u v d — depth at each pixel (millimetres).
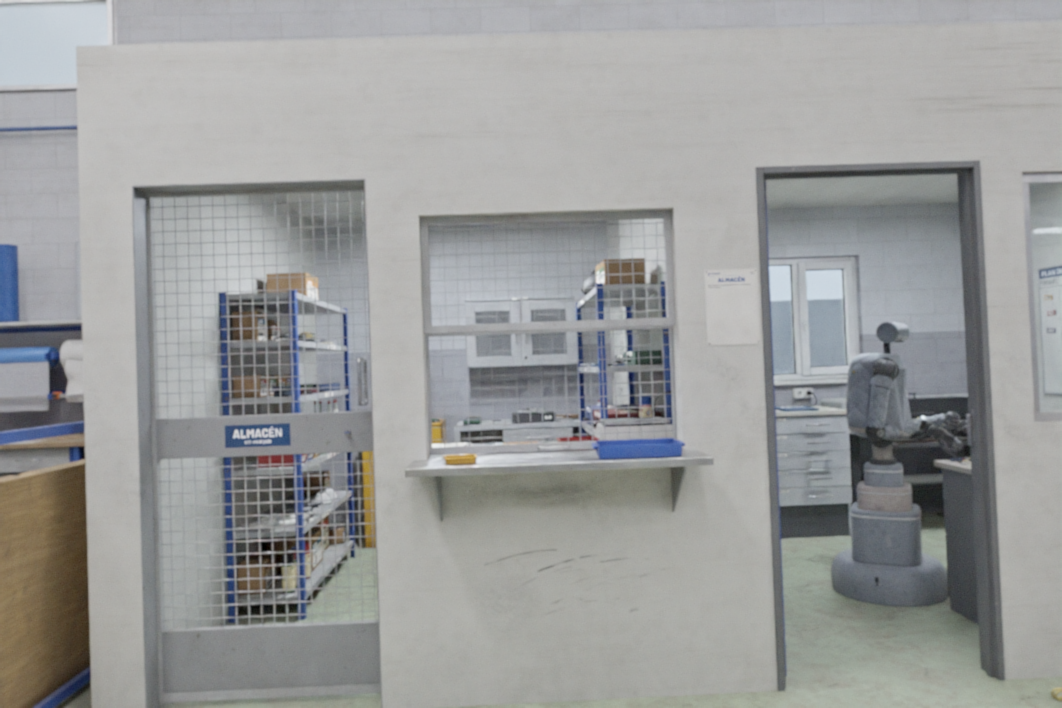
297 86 2934
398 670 2895
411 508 2910
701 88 2974
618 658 2918
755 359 2956
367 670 2997
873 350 6107
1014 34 3011
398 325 2924
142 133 2915
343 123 2935
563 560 2920
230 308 4177
